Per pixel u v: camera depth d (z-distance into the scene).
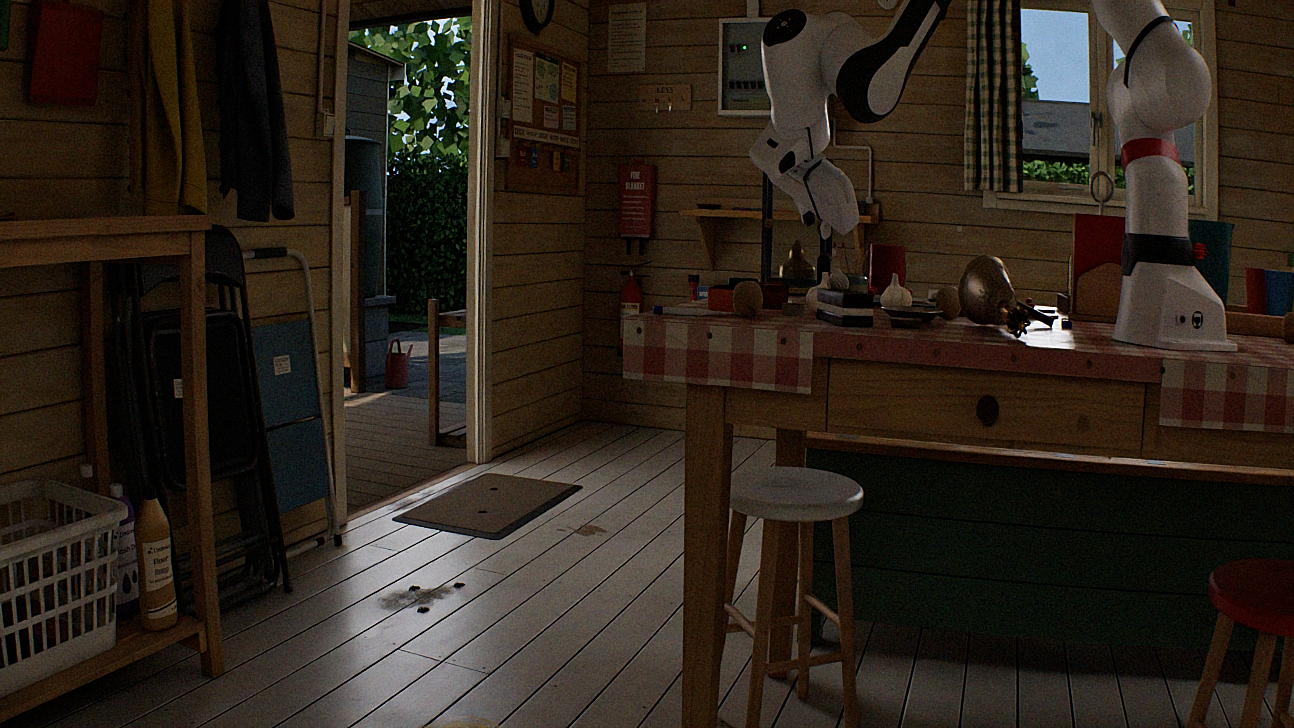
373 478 3.855
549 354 4.754
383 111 9.441
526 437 4.563
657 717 2.043
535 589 2.768
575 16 4.820
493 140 4.099
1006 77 4.100
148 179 2.123
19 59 1.888
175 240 1.905
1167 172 1.313
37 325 2.011
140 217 1.774
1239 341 1.457
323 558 2.904
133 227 1.757
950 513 2.260
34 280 1.995
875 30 4.436
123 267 2.197
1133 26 1.289
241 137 2.449
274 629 2.352
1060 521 2.157
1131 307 1.359
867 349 1.377
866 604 2.354
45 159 2.000
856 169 4.529
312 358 2.974
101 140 2.172
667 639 2.453
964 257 4.368
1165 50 1.249
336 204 3.127
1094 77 4.087
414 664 2.238
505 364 4.338
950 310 1.623
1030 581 2.194
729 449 1.576
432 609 2.578
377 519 3.331
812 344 1.406
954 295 1.624
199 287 1.977
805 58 1.374
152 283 2.235
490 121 4.065
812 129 1.435
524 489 3.756
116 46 2.186
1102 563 2.122
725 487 1.568
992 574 2.229
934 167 4.388
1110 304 1.692
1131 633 2.101
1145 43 1.276
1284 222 3.747
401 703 2.039
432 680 2.162
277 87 2.530
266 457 2.586
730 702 2.115
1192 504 2.026
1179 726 1.842
